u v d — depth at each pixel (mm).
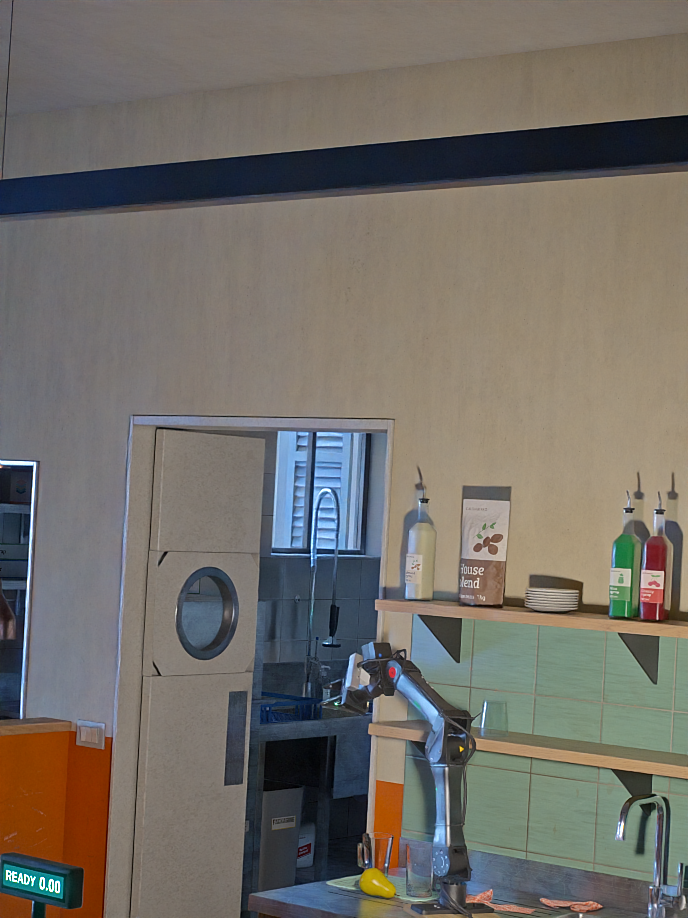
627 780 4728
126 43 5325
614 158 2863
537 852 5017
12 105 6261
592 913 4785
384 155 3129
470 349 5243
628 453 4926
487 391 5202
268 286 5699
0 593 6548
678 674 4794
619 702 4892
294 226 5650
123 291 6067
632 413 4924
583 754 4694
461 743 4694
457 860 4645
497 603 4978
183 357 5894
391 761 5333
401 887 4983
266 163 3284
